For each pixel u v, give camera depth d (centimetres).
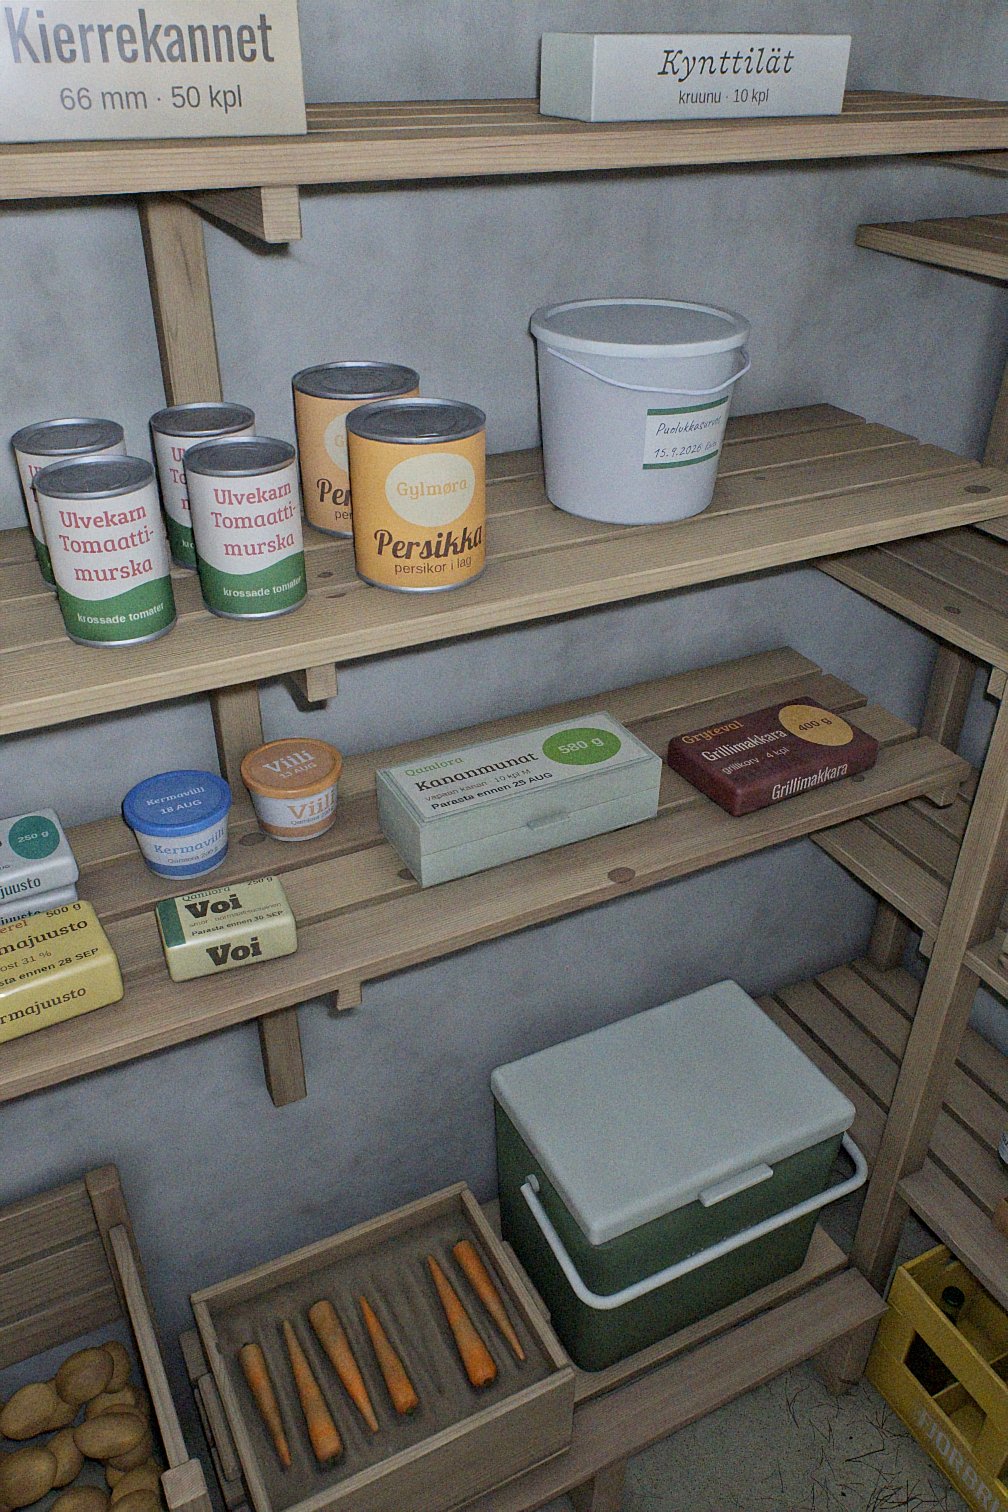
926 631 157.9
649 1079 150.6
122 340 94.0
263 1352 140.1
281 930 95.5
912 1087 145.4
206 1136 142.0
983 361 138.4
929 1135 151.1
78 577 76.2
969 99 102.4
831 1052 173.2
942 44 115.1
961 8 114.2
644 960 164.7
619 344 89.2
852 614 149.5
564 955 156.2
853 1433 165.2
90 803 112.9
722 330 94.9
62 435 83.9
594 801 109.7
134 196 89.4
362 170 66.4
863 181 118.7
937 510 102.1
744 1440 164.2
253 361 99.5
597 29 99.2
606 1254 136.4
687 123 78.2
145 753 113.0
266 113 67.0
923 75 115.9
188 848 103.6
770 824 114.0
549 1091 148.8
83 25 61.5
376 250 99.7
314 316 100.0
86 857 108.5
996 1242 145.9
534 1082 150.0
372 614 83.6
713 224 113.2
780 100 82.9
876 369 131.5
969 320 134.3
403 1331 143.6
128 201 89.4
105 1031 90.2
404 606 84.7
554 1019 161.9
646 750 112.6
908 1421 164.7
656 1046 155.4
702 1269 149.9
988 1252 144.7
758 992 181.9
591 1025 166.4
